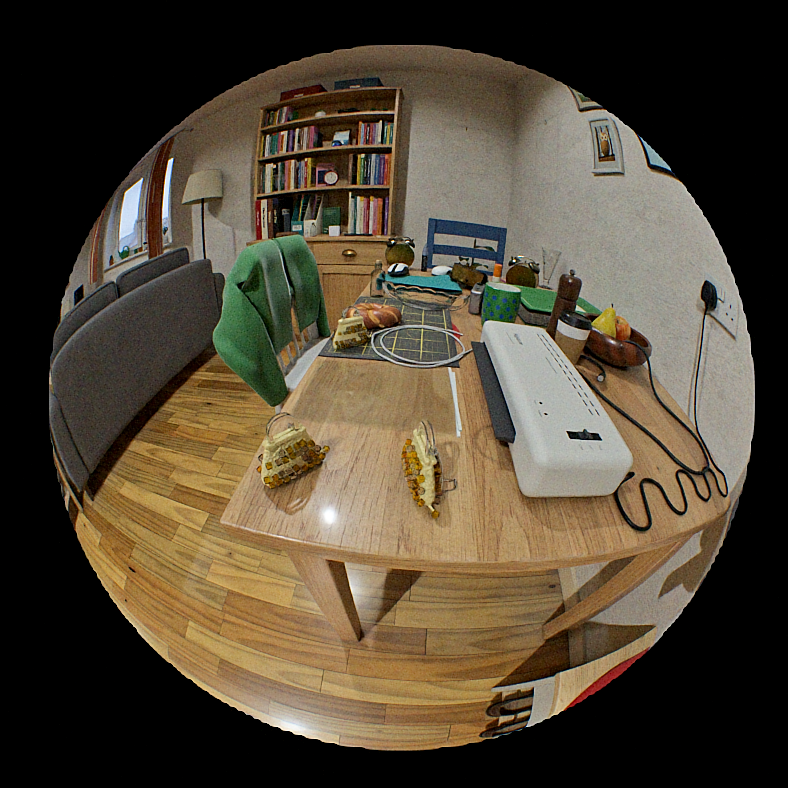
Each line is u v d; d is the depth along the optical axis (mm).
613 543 233
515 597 813
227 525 240
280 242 883
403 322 654
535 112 1048
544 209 1247
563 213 1045
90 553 552
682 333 462
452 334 615
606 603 463
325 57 765
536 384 348
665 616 287
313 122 1424
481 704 495
